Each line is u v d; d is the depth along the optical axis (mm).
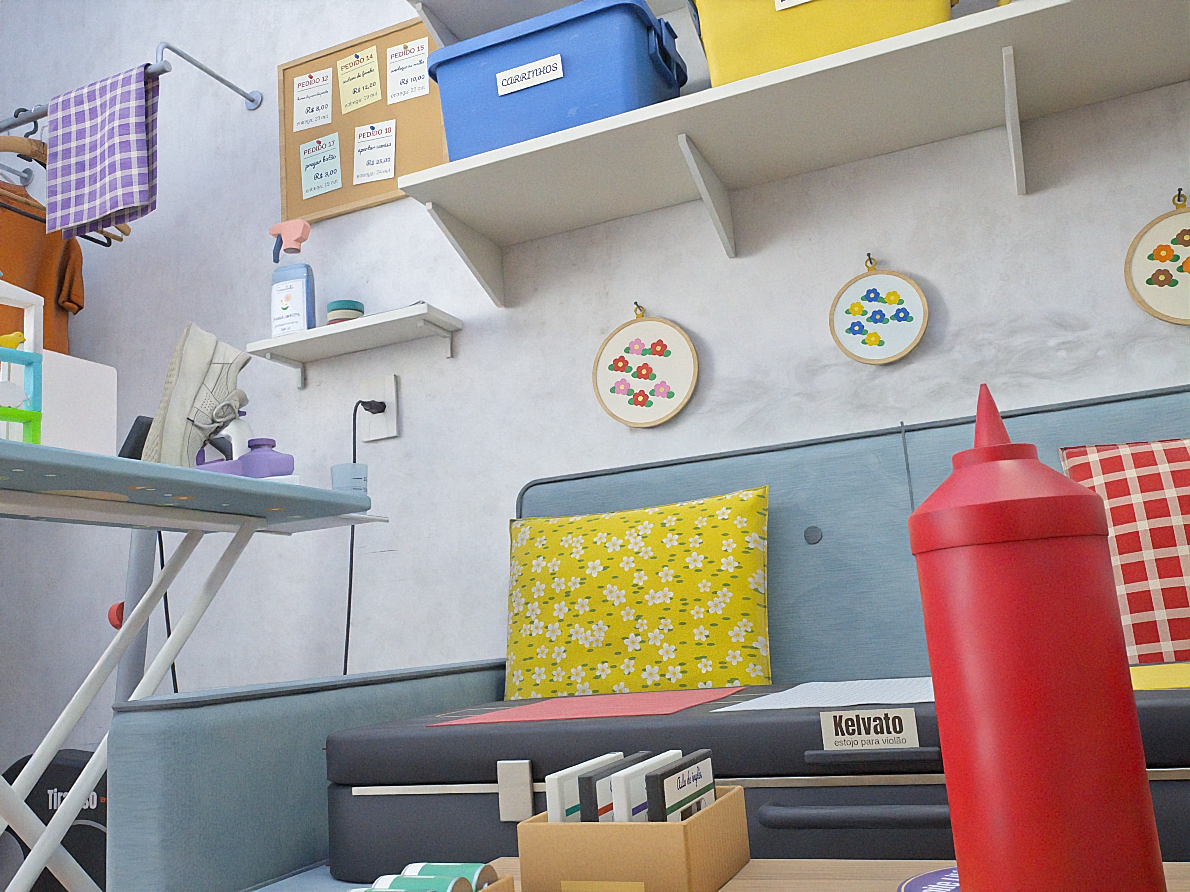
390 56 2028
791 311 1652
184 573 2072
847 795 767
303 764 1075
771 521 1421
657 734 830
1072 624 398
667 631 1323
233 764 984
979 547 411
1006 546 406
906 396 1563
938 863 585
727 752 806
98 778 1162
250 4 2216
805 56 1409
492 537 1808
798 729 788
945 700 424
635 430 1729
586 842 549
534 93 1569
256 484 1315
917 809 716
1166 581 1118
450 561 1835
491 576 1799
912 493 1353
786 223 1675
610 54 1524
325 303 2025
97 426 1276
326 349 1944
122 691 1772
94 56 2390
